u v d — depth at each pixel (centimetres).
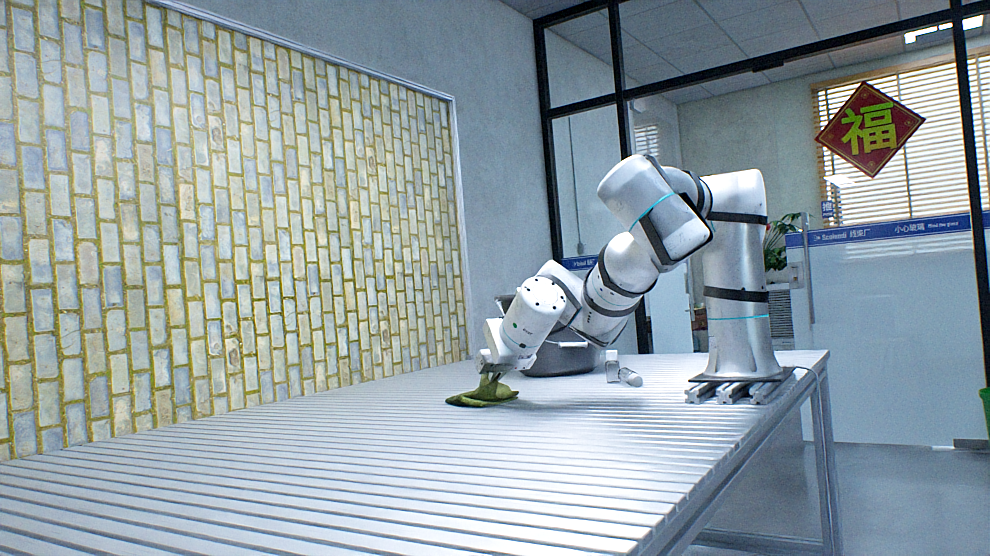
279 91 195.4
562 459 96.4
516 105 461.8
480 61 428.3
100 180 150.1
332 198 210.0
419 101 251.6
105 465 118.7
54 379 138.9
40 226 138.9
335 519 77.5
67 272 142.7
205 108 174.2
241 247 180.2
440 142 260.8
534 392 163.2
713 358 139.9
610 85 604.2
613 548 62.1
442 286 254.5
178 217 165.4
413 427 130.7
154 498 94.2
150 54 162.5
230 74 181.6
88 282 146.2
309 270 199.7
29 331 135.7
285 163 195.2
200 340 167.8
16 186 135.7
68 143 144.9
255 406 179.9
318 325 201.0
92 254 147.4
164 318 160.3
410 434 124.0
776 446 398.3
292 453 115.9
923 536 250.0
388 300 228.2
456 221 265.7
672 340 482.4
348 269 213.4
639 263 111.5
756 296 135.6
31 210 137.7
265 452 118.6
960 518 264.0
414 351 237.6
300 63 203.1
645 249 107.8
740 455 102.6
